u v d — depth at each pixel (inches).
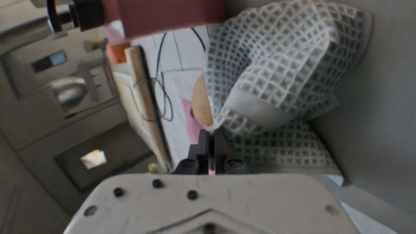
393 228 4.40
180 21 6.19
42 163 81.38
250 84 5.12
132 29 5.21
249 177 2.60
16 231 43.87
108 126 104.04
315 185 2.36
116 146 116.71
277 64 4.60
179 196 2.24
